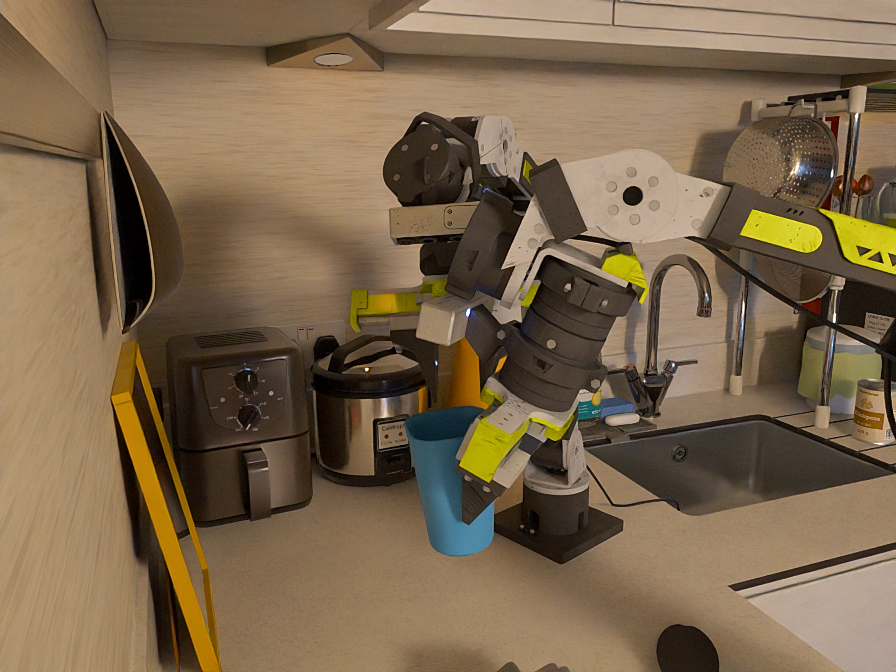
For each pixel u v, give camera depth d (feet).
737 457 5.097
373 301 2.115
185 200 4.022
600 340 1.600
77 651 1.174
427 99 4.390
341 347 3.891
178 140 3.948
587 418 4.765
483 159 2.103
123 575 2.029
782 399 5.396
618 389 5.288
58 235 1.402
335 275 4.409
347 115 4.241
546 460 3.261
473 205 1.894
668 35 3.593
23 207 1.074
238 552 3.300
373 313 2.101
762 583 3.068
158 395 3.694
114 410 2.232
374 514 3.653
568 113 4.741
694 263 4.506
